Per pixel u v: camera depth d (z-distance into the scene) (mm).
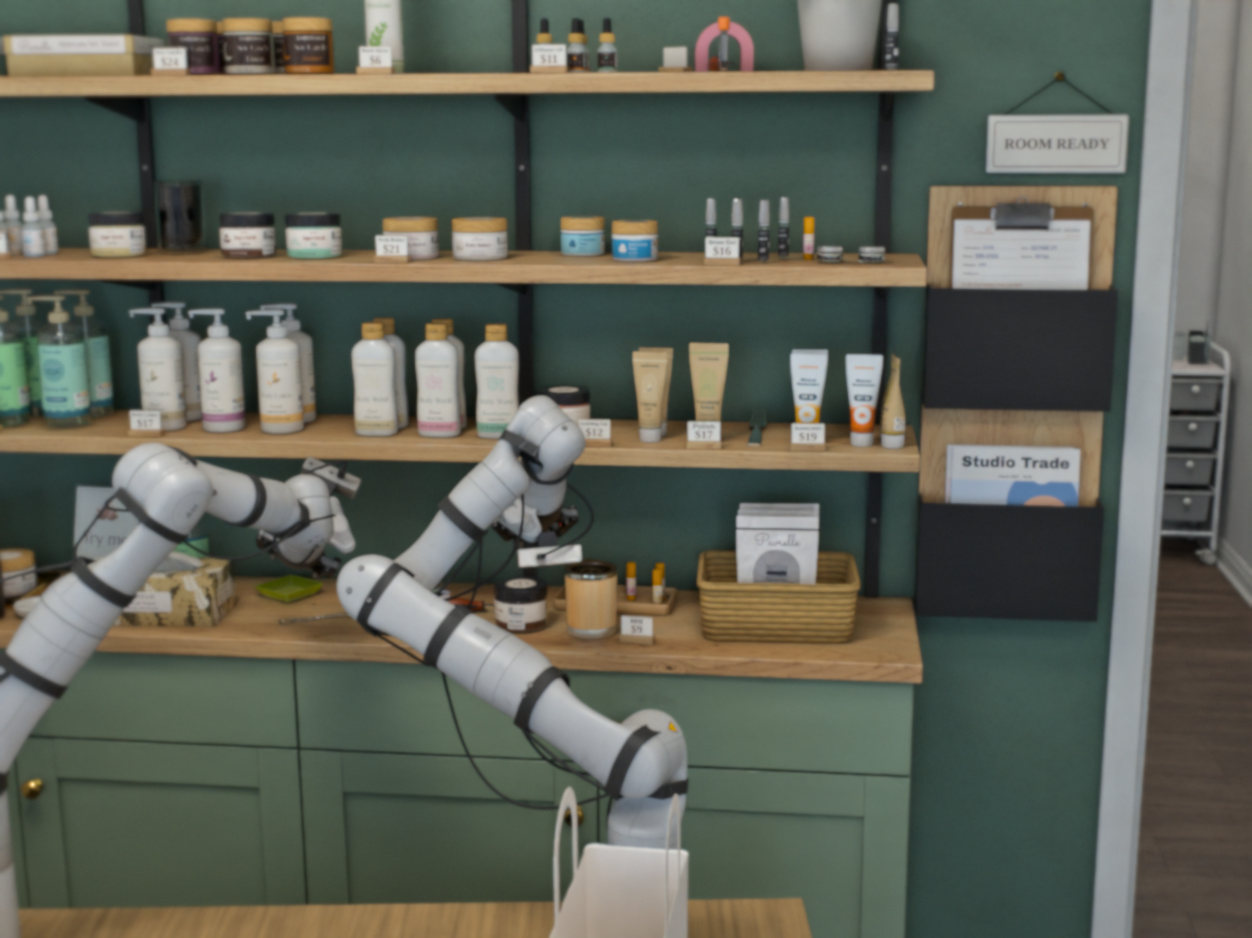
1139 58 2546
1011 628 2779
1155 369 2638
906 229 2650
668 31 2626
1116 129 2561
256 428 2701
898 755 2506
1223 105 6044
